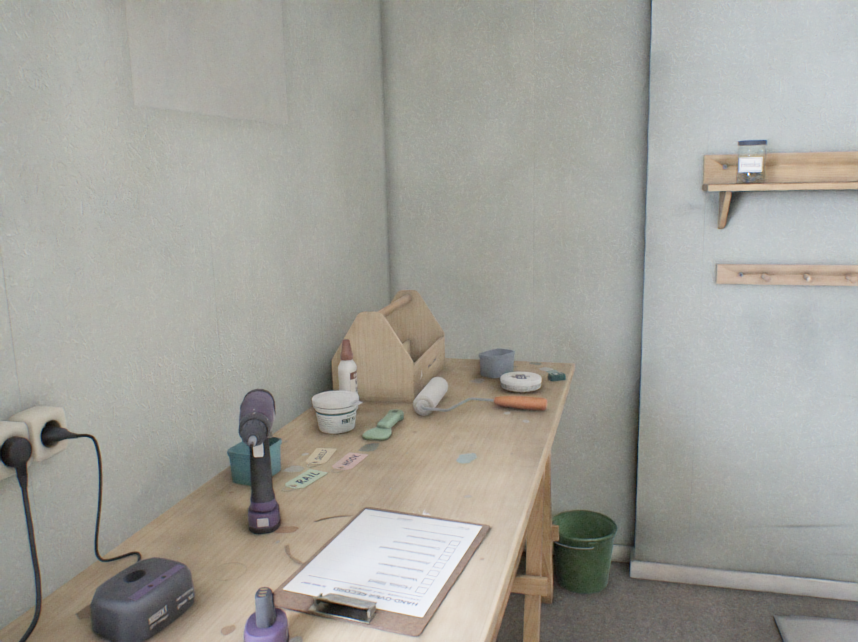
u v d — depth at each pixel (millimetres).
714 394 2326
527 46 2368
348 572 1074
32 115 1049
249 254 1664
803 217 2161
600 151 2371
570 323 2504
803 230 2168
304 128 1921
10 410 1027
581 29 2315
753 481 2346
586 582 2400
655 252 2291
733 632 2186
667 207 2256
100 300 1199
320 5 1992
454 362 2308
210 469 1532
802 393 2256
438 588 1026
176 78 1378
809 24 2061
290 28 1825
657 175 2246
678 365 2339
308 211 1960
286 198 1833
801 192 2150
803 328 2220
